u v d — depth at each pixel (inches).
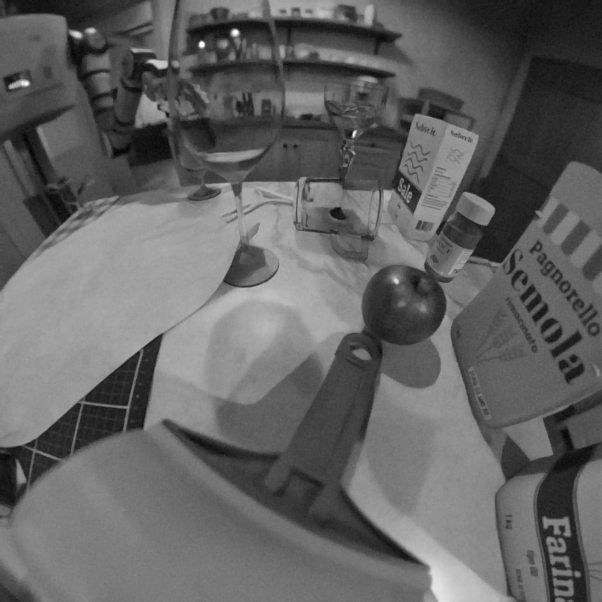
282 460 3.43
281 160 54.84
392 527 3.43
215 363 6.22
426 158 8.18
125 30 60.56
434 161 7.64
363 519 2.67
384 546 2.38
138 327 6.70
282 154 53.46
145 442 2.57
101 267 8.93
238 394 5.66
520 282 3.91
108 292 7.84
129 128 15.50
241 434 4.97
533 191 41.60
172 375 5.86
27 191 13.42
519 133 38.99
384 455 4.65
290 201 12.83
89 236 11.04
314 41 39.13
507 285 4.37
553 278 2.92
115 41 61.43
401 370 6.23
